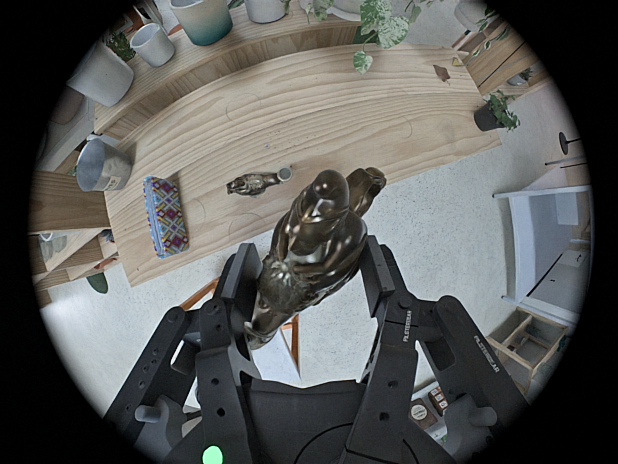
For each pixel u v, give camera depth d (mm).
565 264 1165
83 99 318
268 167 394
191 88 391
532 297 1206
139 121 382
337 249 74
